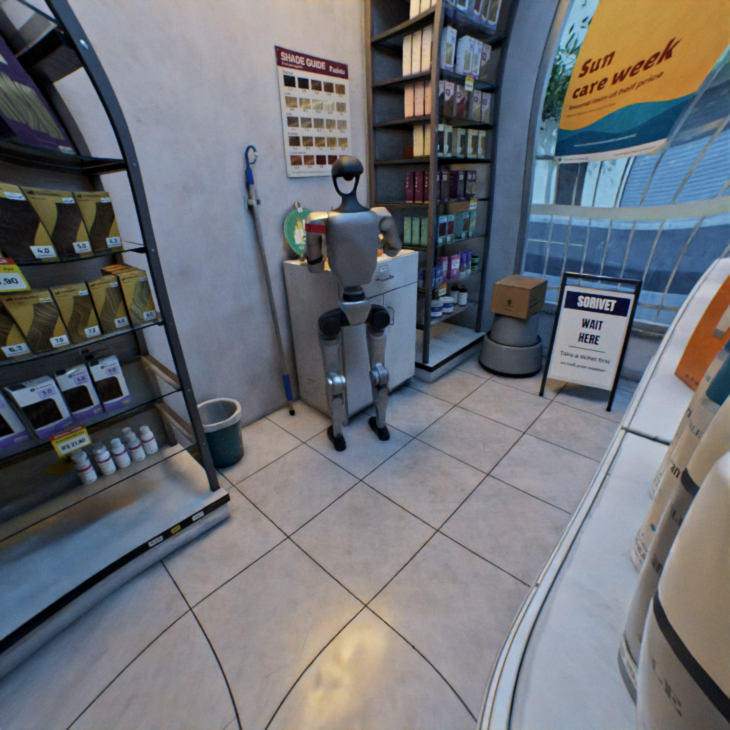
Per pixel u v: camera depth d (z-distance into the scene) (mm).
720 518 75
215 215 1661
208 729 966
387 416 2143
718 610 79
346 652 1055
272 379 2153
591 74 2071
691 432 177
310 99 1816
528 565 1276
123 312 1119
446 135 1984
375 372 1805
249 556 1365
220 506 1476
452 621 1120
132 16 1308
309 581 1269
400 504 1567
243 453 1887
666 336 514
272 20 1596
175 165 1477
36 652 1172
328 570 1307
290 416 2184
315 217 1433
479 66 2023
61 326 996
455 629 1099
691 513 83
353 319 1620
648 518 207
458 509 1529
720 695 86
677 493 133
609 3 2017
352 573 1293
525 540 1371
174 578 1281
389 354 2144
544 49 2151
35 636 1154
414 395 2336
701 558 79
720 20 1873
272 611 1172
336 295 1757
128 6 1302
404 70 1883
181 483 1541
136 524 1343
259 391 2111
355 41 1910
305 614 1161
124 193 1375
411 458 1819
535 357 2435
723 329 362
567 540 234
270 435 2029
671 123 1950
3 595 1188
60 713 1062
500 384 2415
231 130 1595
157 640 1117
